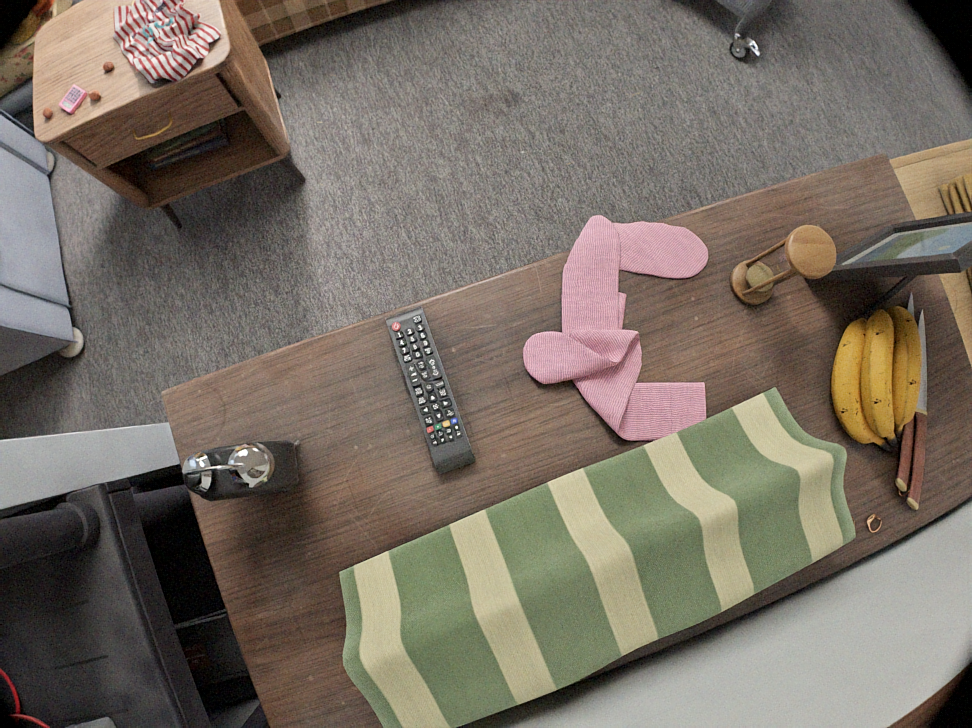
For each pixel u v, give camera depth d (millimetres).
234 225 1492
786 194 608
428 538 550
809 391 584
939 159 739
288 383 583
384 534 567
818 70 1555
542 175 1508
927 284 598
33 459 423
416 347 562
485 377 585
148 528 829
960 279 718
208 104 1037
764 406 558
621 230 600
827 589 565
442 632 462
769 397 560
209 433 577
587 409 581
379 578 538
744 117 1532
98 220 1495
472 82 1539
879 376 518
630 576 477
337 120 1525
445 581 520
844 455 478
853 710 362
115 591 443
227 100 1048
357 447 576
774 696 426
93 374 1447
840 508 501
